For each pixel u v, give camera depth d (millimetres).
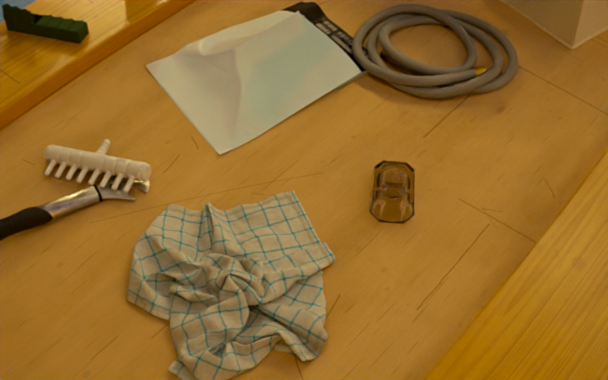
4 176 1059
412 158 1075
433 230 994
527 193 1033
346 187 1042
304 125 1117
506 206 1019
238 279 896
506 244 978
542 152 1083
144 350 883
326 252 964
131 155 1082
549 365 830
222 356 857
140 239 958
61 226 1001
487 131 1110
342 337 894
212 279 905
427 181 1048
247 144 1094
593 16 1216
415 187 1041
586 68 1207
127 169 1024
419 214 1011
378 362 872
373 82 1177
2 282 942
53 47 1199
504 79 1163
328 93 1161
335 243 982
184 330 876
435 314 913
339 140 1098
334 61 1174
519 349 845
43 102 1158
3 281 943
